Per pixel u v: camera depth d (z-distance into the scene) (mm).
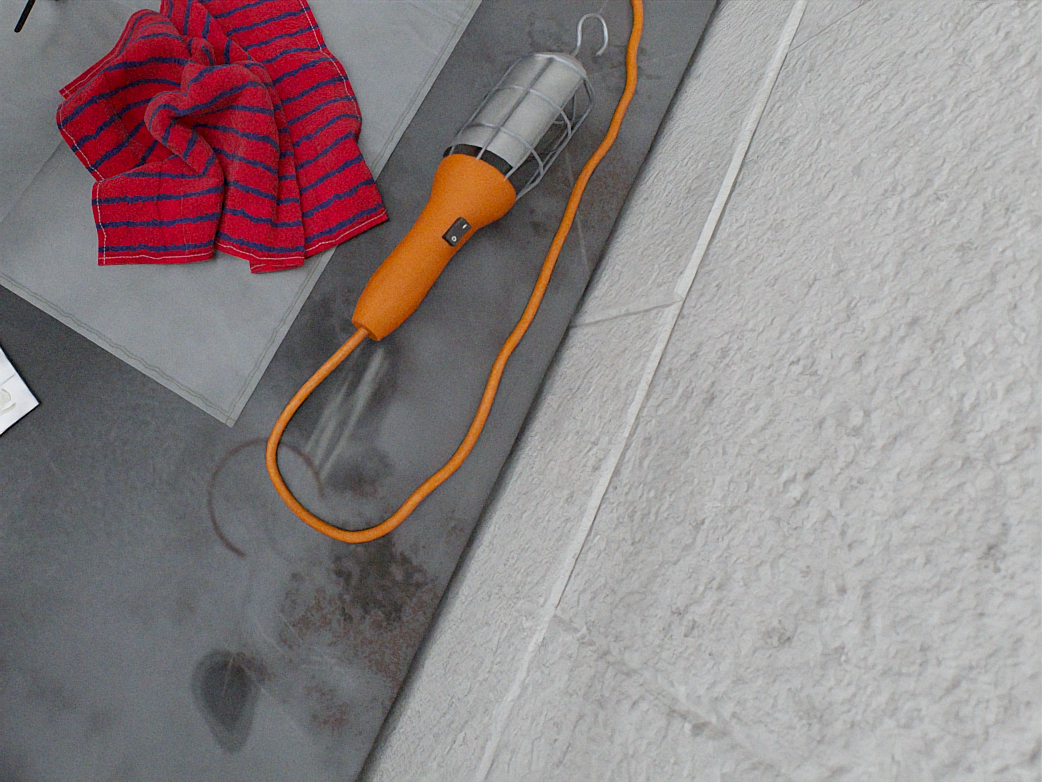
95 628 396
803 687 179
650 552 265
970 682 145
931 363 196
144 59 459
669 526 263
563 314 447
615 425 341
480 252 461
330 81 488
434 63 504
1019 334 176
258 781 372
